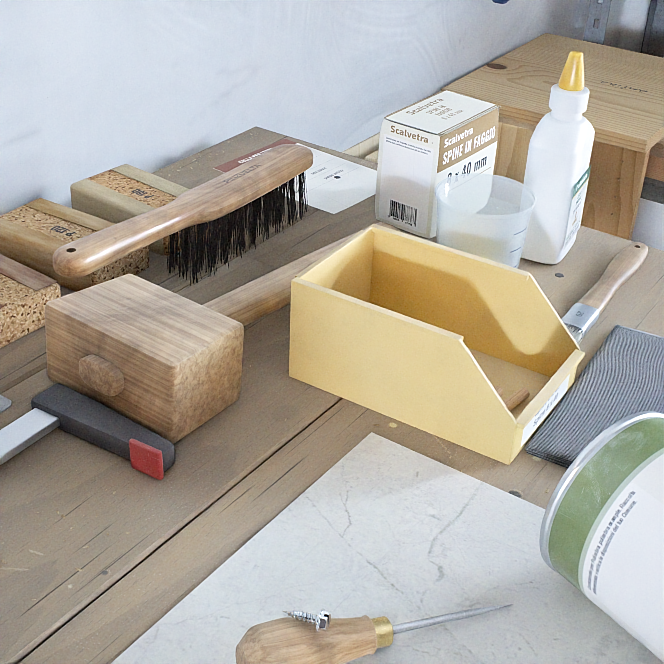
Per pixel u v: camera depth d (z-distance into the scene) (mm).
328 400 714
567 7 1814
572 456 664
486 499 633
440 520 615
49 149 945
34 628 537
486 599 565
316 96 1271
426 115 909
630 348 774
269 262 874
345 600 560
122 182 925
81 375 672
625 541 500
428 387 672
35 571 570
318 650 501
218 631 538
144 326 666
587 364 755
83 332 668
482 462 665
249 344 768
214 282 842
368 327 677
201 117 1106
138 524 604
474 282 744
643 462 514
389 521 613
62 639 532
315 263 722
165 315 681
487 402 651
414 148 889
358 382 702
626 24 2051
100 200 896
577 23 1876
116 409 674
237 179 866
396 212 928
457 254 738
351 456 662
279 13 1158
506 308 739
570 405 712
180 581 568
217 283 841
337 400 718
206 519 610
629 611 503
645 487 505
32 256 827
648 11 1983
